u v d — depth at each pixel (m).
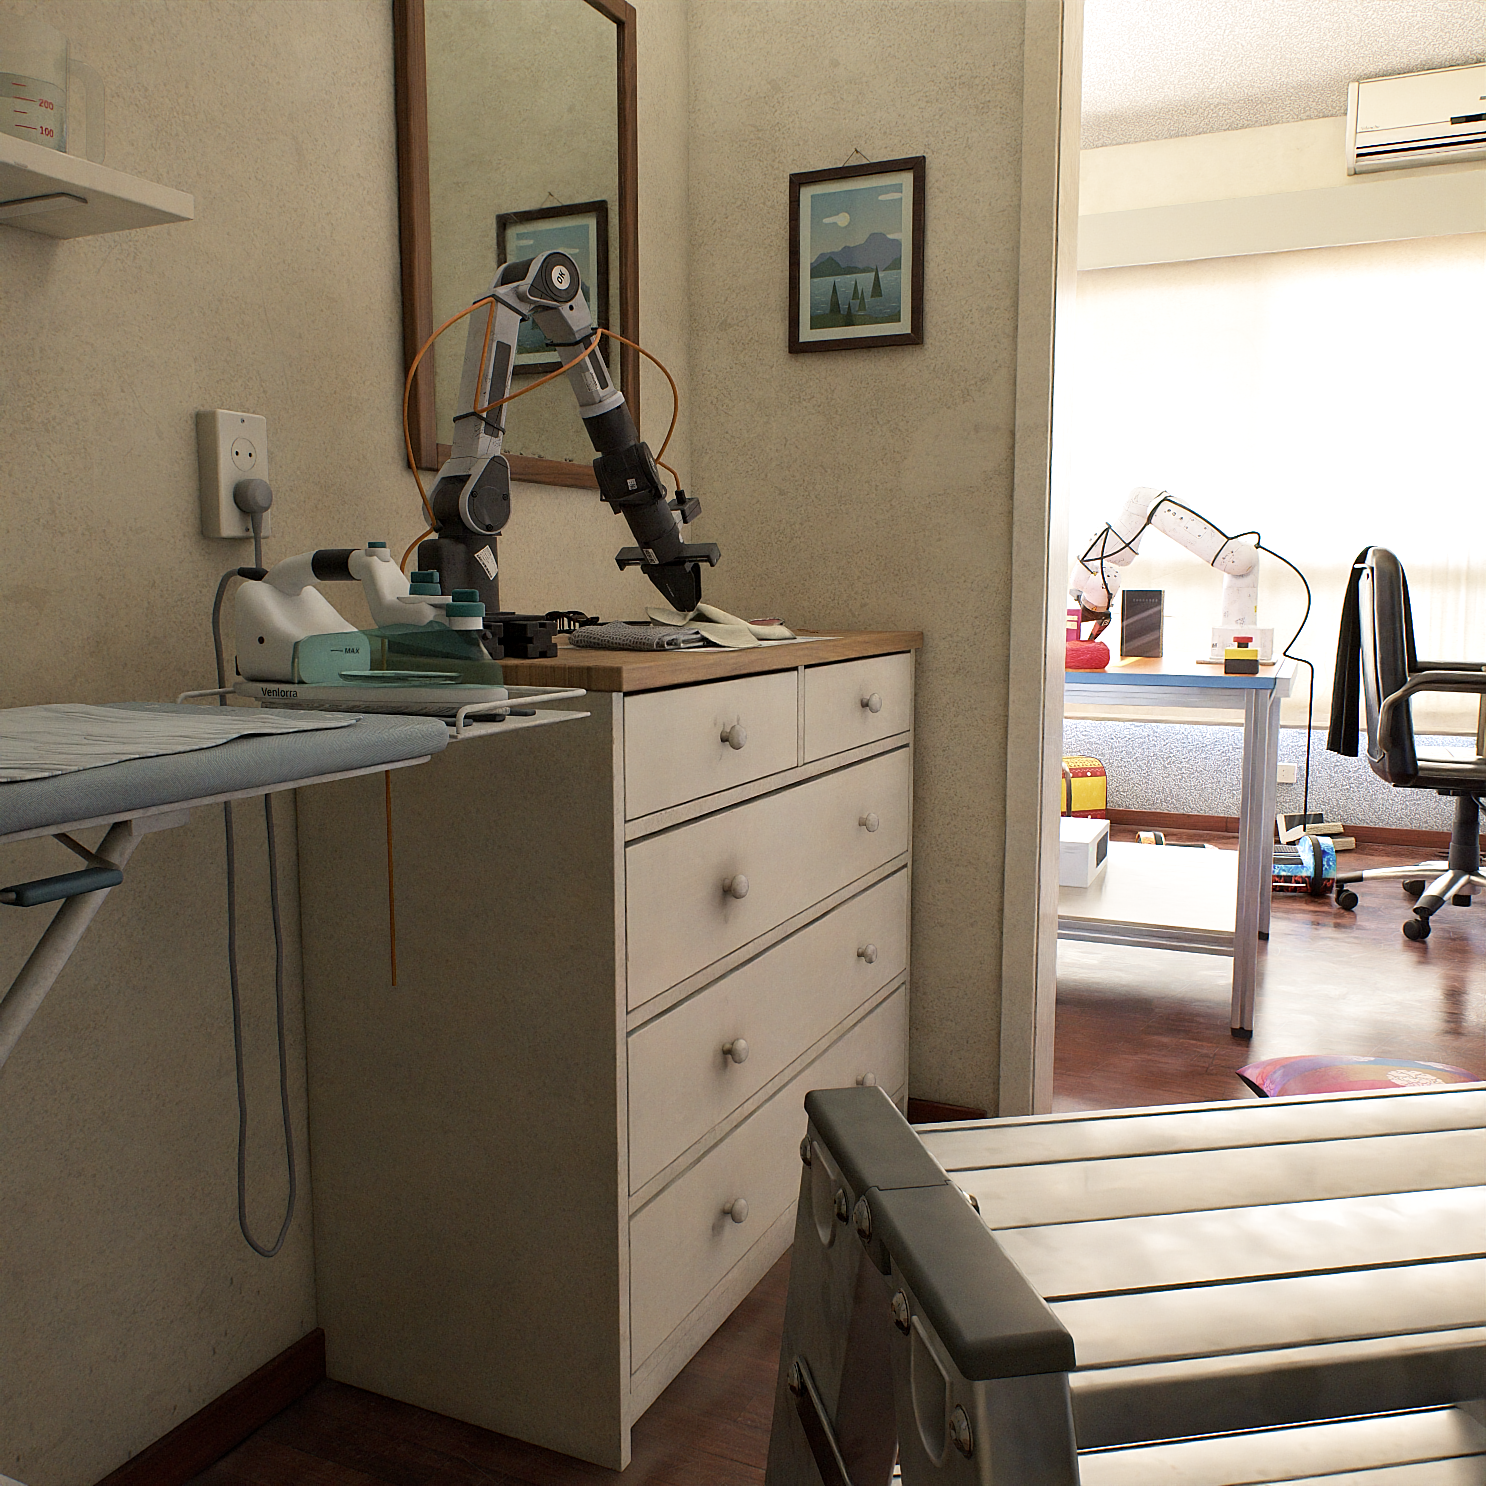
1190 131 5.037
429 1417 1.592
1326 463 4.963
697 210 2.397
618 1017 1.433
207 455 1.427
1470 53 4.464
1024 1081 2.302
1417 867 3.947
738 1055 1.662
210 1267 1.508
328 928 1.588
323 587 1.615
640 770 1.449
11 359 1.233
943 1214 0.457
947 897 2.339
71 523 1.299
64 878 0.782
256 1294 1.574
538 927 1.459
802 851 1.884
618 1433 1.488
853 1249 0.504
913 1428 0.434
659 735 1.484
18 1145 1.281
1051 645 2.247
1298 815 5.062
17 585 1.250
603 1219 1.465
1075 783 5.157
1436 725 4.902
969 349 2.219
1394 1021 3.020
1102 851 3.496
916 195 2.213
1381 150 4.671
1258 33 4.499
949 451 2.252
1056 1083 2.648
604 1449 1.499
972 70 2.168
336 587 1.635
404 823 1.522
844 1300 0.519
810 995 1.940
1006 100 2.150
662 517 1.729
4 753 0.852
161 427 1.389
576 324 1.596
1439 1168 0.536
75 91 1.279
